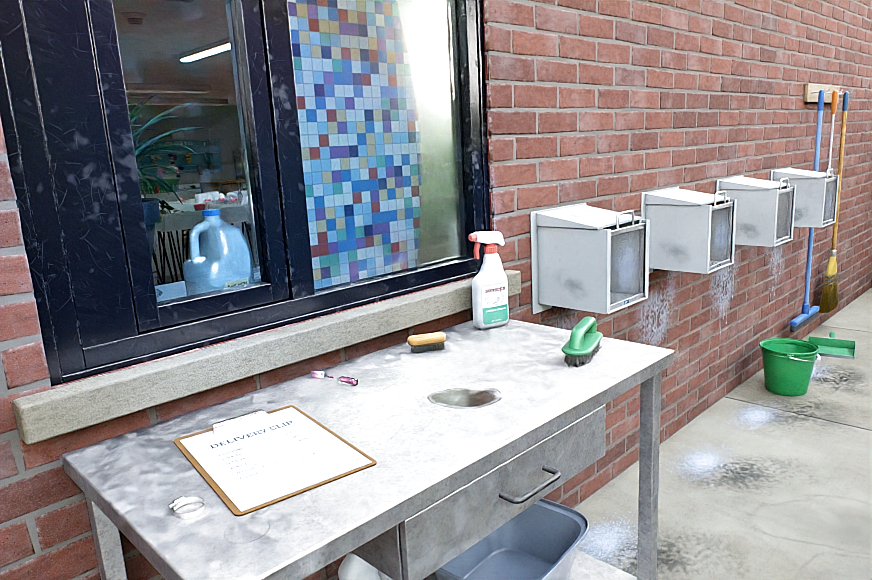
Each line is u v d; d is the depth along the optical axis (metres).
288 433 1.120
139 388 1.155
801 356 3.180
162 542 0.826
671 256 2.435
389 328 1.562
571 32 2.017
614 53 2.203
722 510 2.308
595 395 1.235
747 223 2.879
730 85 2.900
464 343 1.594
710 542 2.131
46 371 1.088
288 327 1.413
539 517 1.708
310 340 1.403
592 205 2.218
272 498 0.909
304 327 1.406
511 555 1.724
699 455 2.712
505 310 1.715
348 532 0.834
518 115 1.880
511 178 1.893
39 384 1.086
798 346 3.378
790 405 3.154
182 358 1.232
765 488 2.435
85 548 1.167
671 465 2.643
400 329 1.589
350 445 1.064
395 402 1.244
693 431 2.935
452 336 1.658
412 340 1.525
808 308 3.844
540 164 1.983
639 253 2.005
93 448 1.114
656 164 2.504
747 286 3.348
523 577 1.634
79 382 1.126
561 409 1.169
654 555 1.563
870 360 3.698
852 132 4.396
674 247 2.419
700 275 2.918
